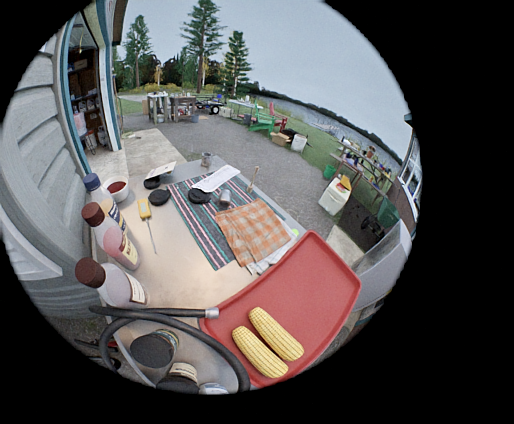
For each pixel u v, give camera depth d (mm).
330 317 147
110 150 2521
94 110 2237
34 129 136
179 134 3371
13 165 65
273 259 288
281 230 356
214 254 313
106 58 1405
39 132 156
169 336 127
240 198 473
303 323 161
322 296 203
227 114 5201
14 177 68
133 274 252
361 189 2189
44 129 177
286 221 408
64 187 257
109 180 430
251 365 100
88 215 154
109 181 430
